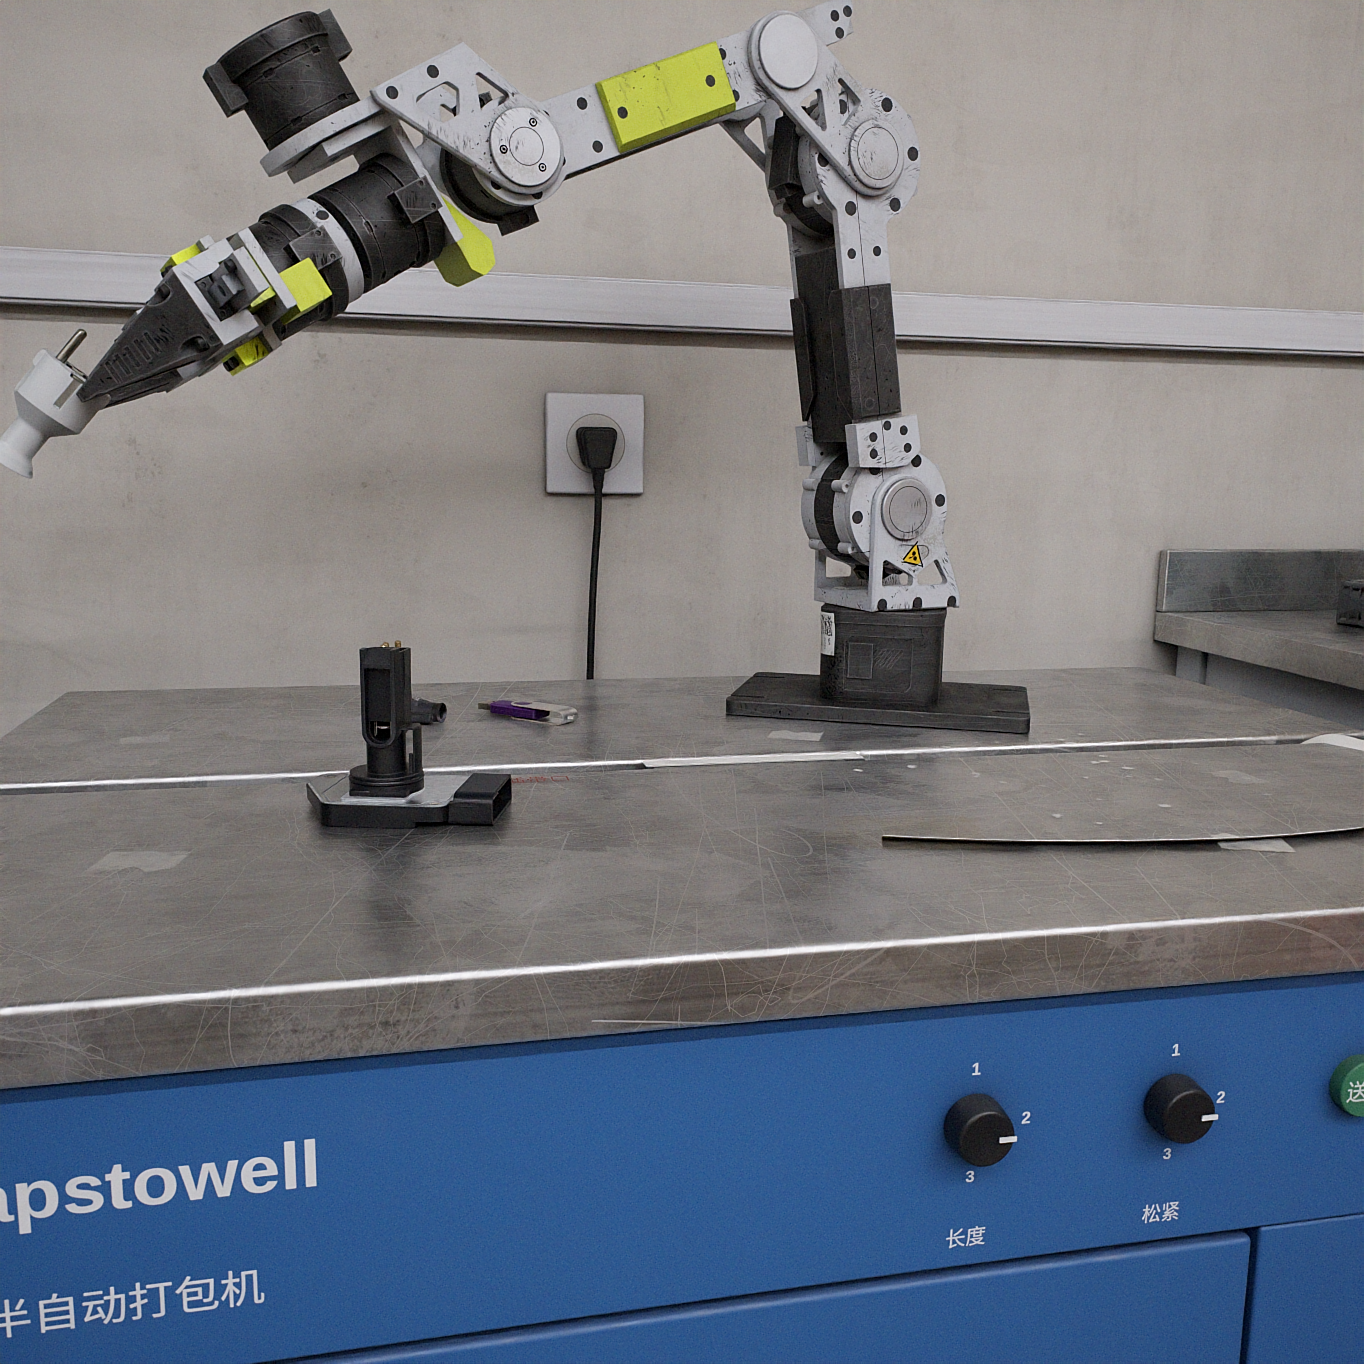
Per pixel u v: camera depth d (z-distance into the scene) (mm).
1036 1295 531
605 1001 453
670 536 1100
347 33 974
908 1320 518
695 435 1089
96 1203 435
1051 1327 535
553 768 744
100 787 689
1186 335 1154
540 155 702
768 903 511
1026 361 1145
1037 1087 513
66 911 491
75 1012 412
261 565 1028
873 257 821
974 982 486
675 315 1047
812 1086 489
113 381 600
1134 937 499
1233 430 1203
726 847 584
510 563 1073
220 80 653
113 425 986
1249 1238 552
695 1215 488
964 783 708
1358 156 1182
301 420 1015
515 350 1043
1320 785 717
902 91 1077
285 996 427
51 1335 440
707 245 1063
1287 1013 534
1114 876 552
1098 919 499
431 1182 461
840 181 801
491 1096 460
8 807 631
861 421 838
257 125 670
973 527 1162
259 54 643
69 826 601
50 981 426
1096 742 824
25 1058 411
